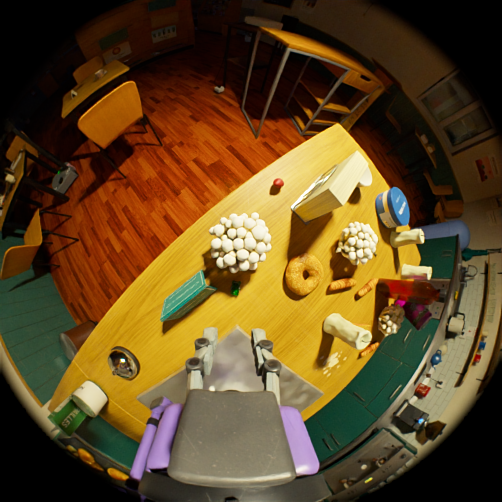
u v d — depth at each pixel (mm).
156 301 270
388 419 406
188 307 250
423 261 1170
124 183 1102
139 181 1130
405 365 629
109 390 209
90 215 1018
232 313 293
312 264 299
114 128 590
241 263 234
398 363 703
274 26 446
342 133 392
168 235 1146
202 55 1381
